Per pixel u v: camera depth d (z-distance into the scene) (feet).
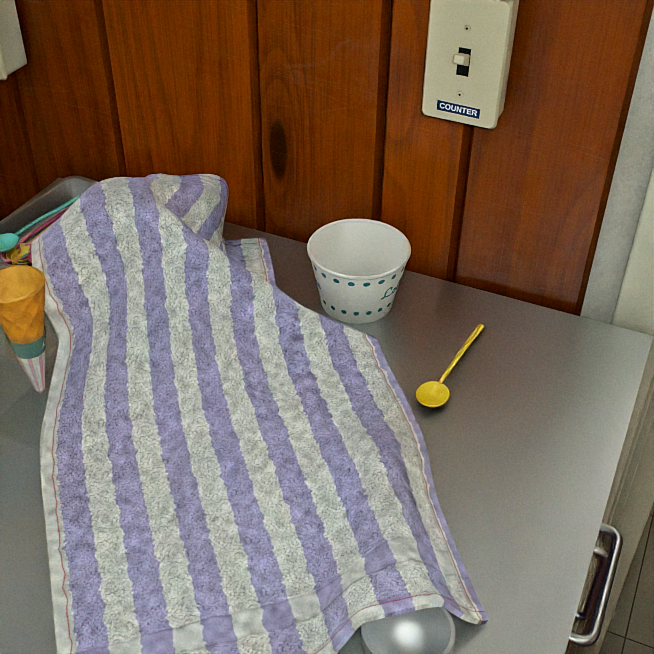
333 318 3.105
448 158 3.020
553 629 2.214
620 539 2.898
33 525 2.434
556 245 3.039
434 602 2.103
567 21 2.601
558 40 2.642
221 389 2.792
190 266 2.803
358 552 2.290
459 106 2.731
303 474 2.558
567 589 2.300
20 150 3.835
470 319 3.108
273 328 2.924
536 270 3.127
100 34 3.313
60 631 2.181
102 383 2.633
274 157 3.307
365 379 2.857
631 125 2.778
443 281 3.269
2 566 2.335
